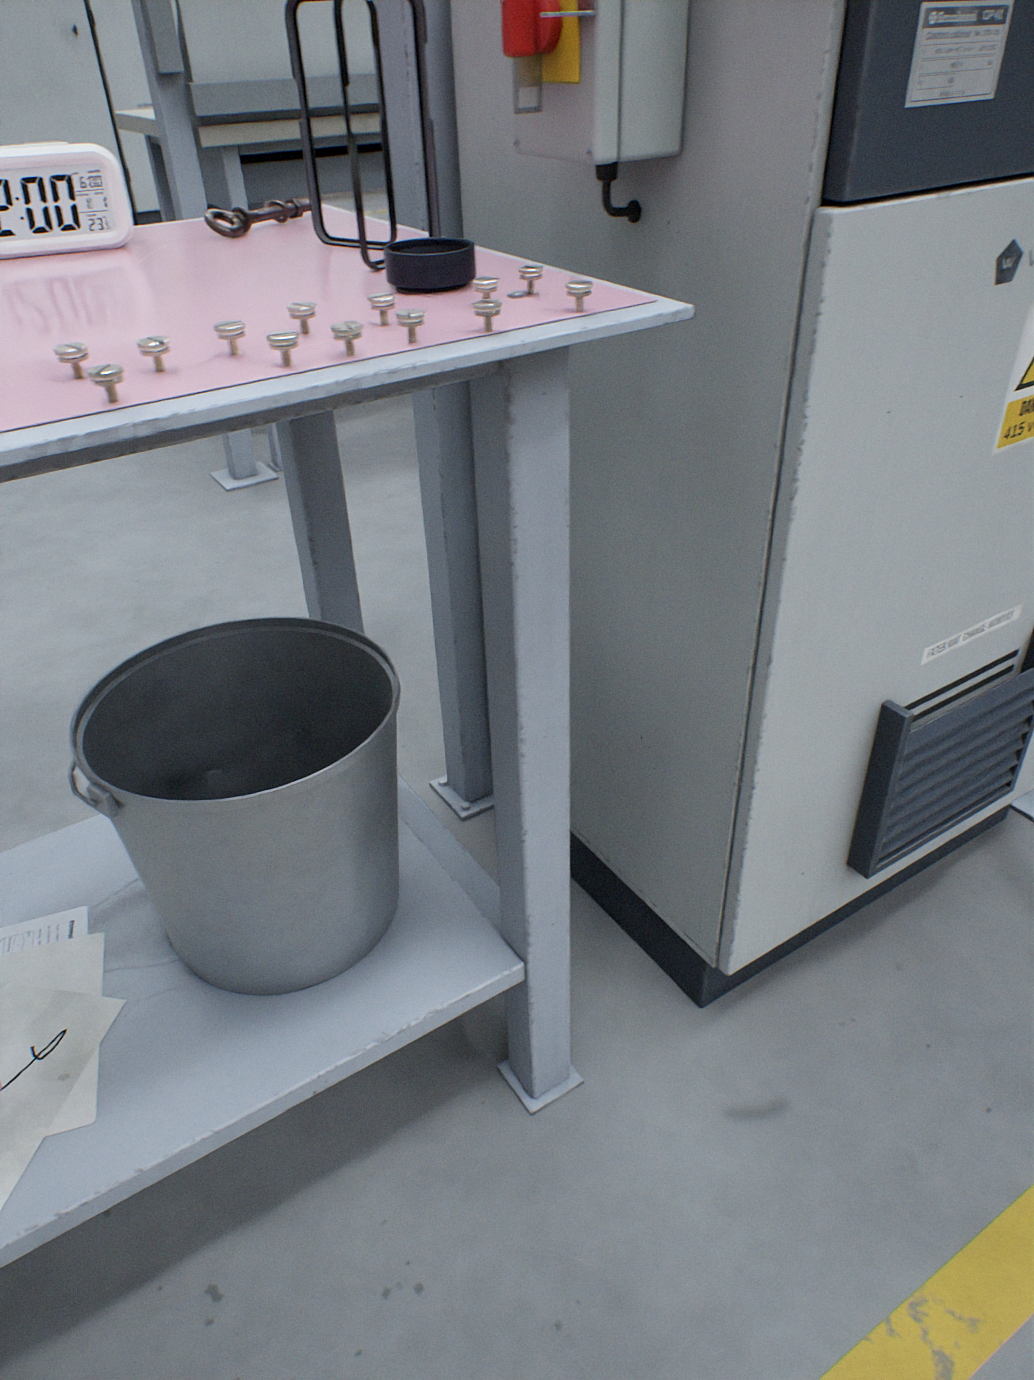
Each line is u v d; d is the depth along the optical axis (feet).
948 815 3.631
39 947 3.141
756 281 2.295
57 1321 2.913
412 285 2.049
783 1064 3.553
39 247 2.537
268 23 6.848
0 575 6.990
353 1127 3.400
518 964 3.042
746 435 2.489
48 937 3.186
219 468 8.582
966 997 3.770
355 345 1.750
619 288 2.078
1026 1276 2.936
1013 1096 3.422
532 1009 3.162
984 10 2.035
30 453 1.396
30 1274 3.027
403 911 3.238
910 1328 2.829
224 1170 3.285
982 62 2.100
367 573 6.847
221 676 3.212
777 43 2.037
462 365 1.712
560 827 2.798
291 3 2.289
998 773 3.704
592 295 2.013
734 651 2.816
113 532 7.540
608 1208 3.142
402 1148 3.331
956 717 3.311
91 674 5.868
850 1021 3.696
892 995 3.788
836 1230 3.064
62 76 17.279
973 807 3.735
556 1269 2.993
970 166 2.230
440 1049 3.648
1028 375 2.747
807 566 2.595
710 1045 3.628
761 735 2.856
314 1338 2.855
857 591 2.780
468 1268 3.003
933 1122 3.351
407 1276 2.989
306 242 2.612
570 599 3.497
